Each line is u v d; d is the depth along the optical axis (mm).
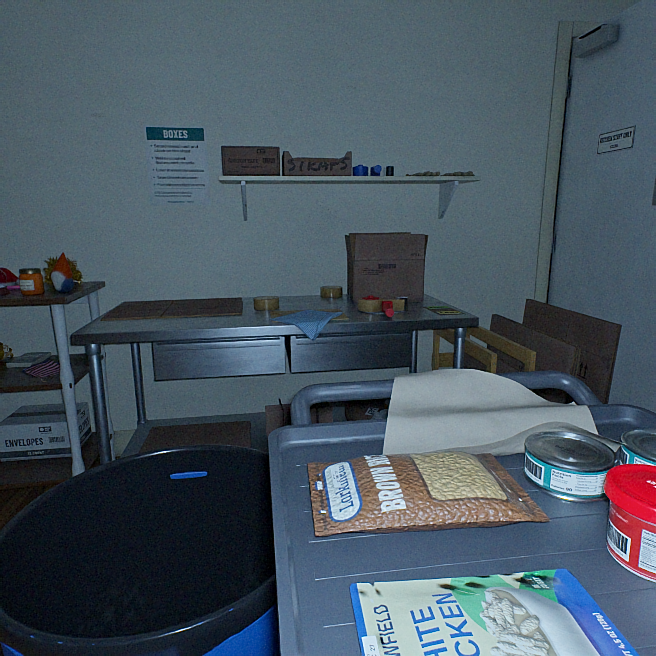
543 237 2642
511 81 2462
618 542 395
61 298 1861
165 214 2355
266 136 2347
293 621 316
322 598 363
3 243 2280
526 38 2429
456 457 499
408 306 2156
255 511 1126
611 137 2211
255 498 1121
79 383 2464
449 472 470
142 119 2255
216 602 1192
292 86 2318
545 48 2452
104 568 1069
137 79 2219
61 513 979
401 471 472
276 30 2259
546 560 401
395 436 605
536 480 504
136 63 2205
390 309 1869
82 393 2477
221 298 2376
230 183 2213
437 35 2365
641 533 376
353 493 452
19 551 873
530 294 2721
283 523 415
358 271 2210
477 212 2578
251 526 1137
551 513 462
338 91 2352
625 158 2136
